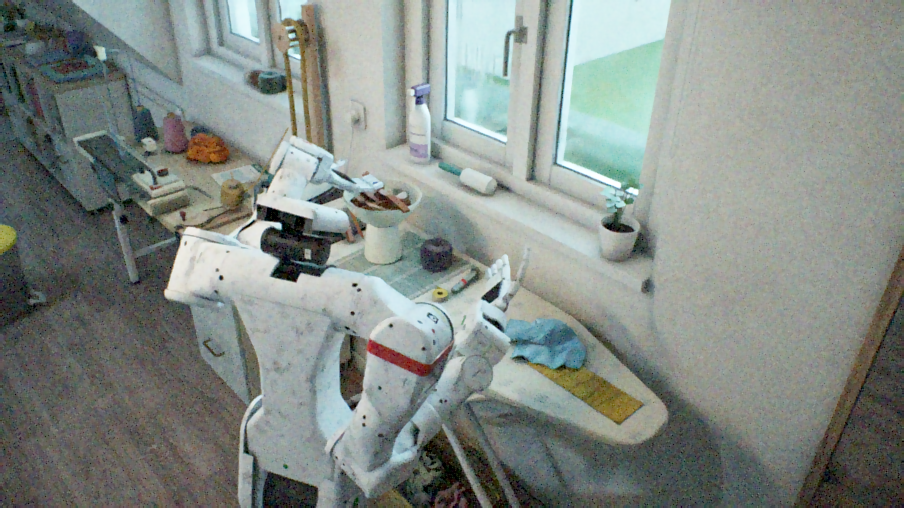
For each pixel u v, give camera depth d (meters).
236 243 1.291
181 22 3.111
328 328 1.138
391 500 2.248
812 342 1.388
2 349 3.049
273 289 1.152
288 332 1.171
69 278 3.530
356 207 1.871
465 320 1.468
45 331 3.160
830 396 1.399
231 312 2.438
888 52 1.113
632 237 1.658
